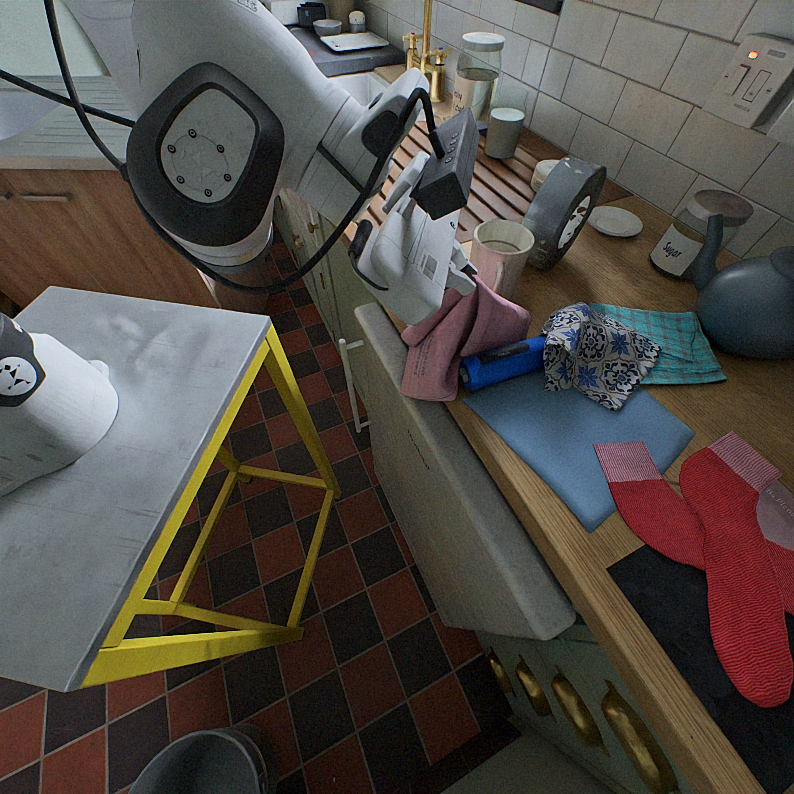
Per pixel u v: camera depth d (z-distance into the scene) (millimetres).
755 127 525
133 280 1234
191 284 1247
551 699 573
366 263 277
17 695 952
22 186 967
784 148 506
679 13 557
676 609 309
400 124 232
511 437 401
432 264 311
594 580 322
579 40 707
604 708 367
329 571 1130
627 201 697
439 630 1046
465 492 426
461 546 501
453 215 367
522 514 372
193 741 792
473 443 426
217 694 959
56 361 375
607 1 640
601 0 648
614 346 444
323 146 261
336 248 870
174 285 1252
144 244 1114
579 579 322
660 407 426
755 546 333
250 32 228
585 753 520
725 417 421
